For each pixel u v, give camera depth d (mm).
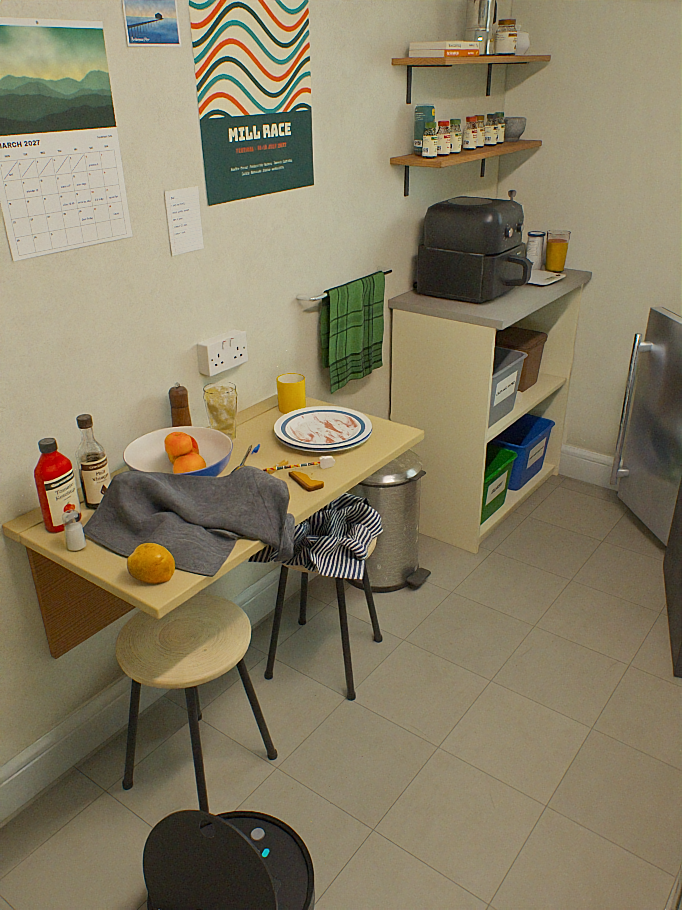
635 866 1776
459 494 2822
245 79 1912
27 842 1845
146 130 1724
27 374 1644
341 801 1931
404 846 1821
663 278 2870
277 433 2011
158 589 1475
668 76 2625
